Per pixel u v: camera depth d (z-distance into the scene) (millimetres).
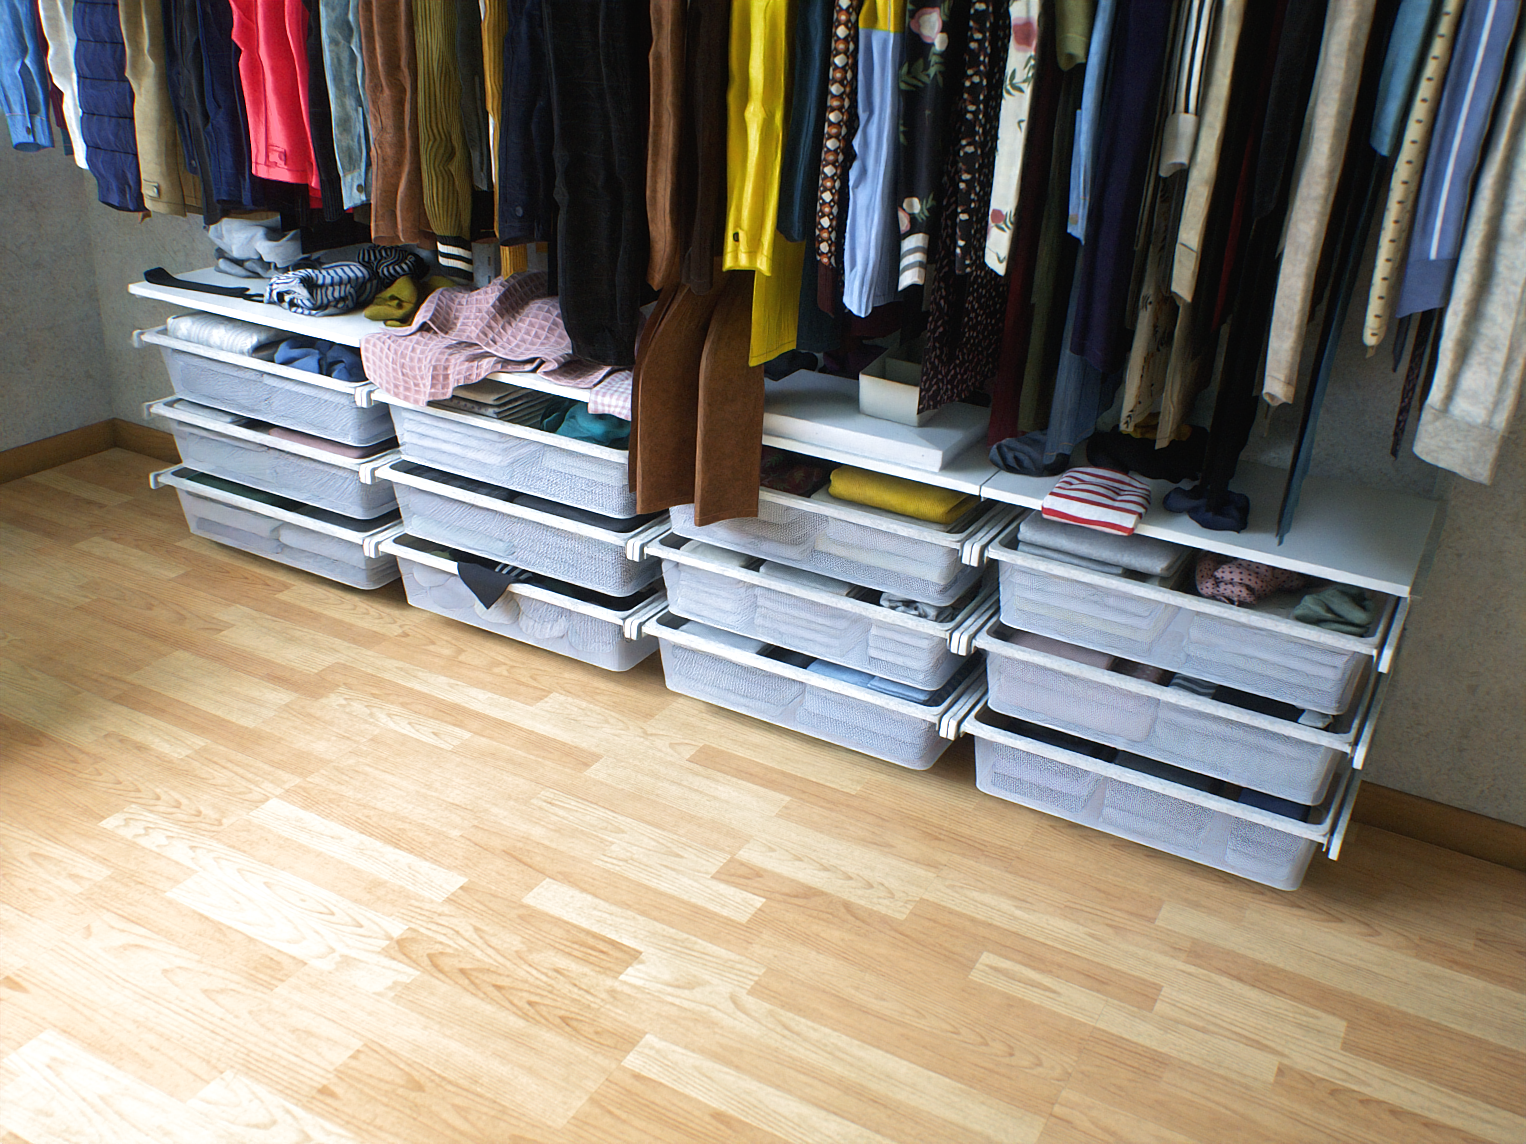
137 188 2603
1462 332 1658
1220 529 2062
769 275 2114
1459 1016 2041
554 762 2495
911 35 1834
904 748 2437
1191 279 1797
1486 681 2310
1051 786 2322
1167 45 1763
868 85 1907
